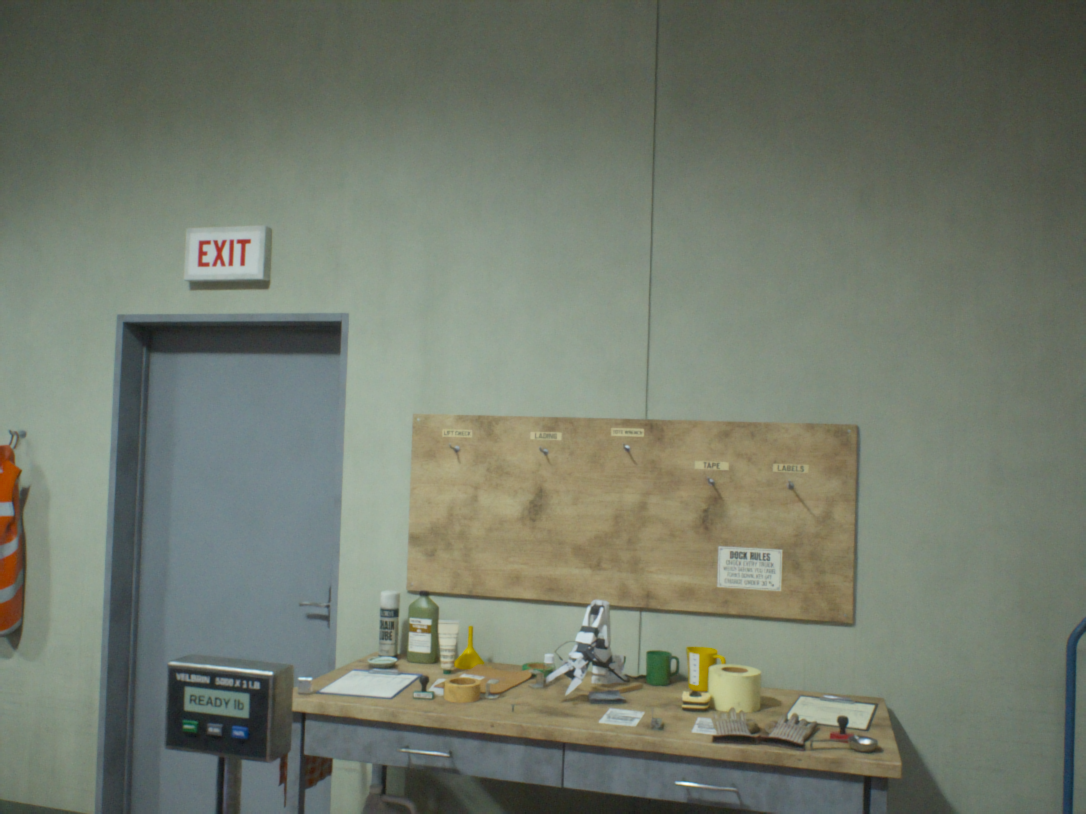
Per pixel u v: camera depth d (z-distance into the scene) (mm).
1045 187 3022
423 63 3583
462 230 3515
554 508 3366
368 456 3573
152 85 3883
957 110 3098
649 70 3363
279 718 1746
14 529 3839
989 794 2990
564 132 3432
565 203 3420
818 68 3216
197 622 3907
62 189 3975
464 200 3518
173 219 3831
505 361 3452
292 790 2851
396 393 3555
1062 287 2997
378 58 3631
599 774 2610
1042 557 2980
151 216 3858
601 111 3401
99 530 3859
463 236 3513
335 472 3778
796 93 3231
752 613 3180
